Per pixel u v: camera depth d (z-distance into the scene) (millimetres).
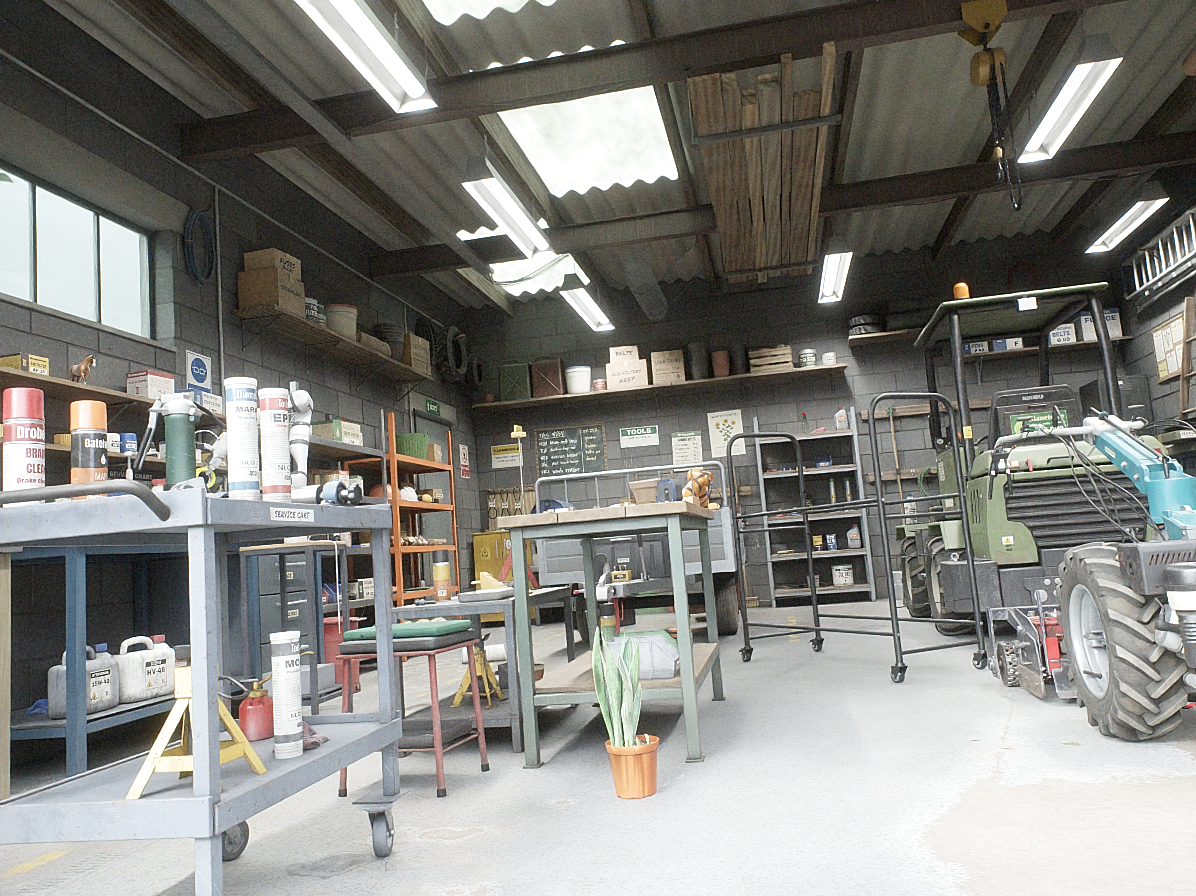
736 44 4630
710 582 3910
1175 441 5259
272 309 5461
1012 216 8482
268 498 1855
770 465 9171
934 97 5900
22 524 1583
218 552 2288
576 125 5891
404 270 7477
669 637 3279
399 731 2165
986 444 8803
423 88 4248
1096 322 5420
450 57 4939
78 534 1561
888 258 9159
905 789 2330
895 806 2194
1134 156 6488
